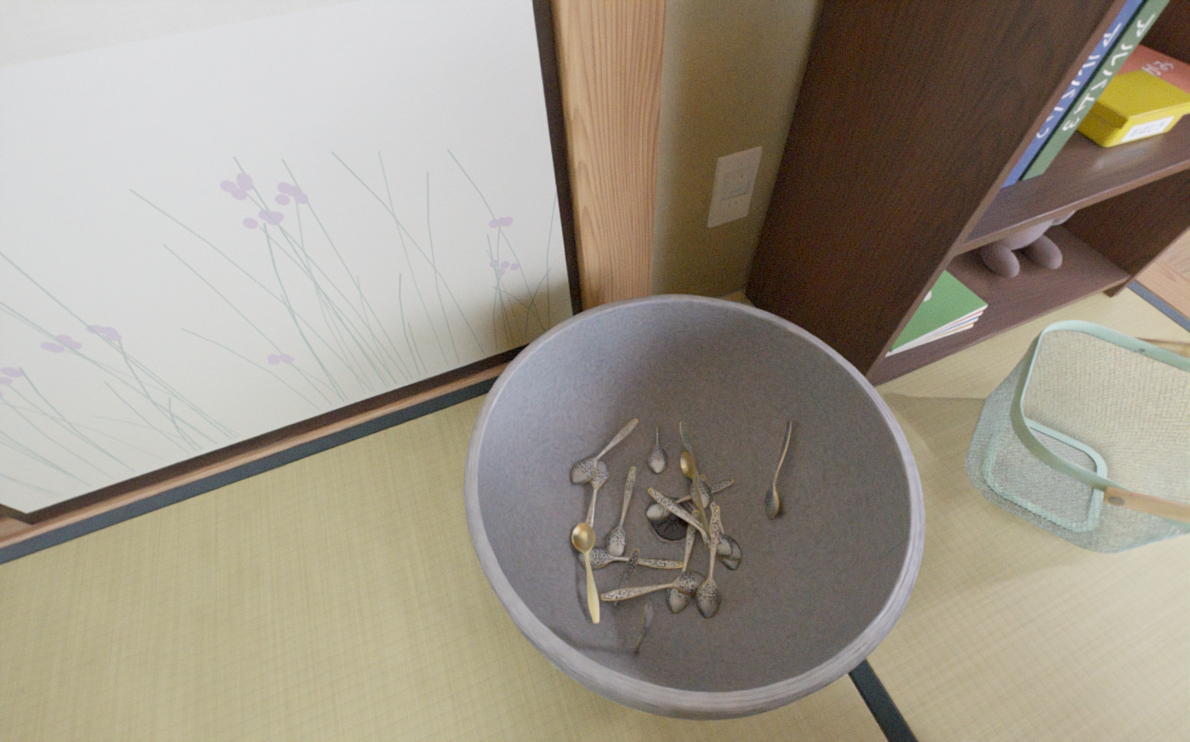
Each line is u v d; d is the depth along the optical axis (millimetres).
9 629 692
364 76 502
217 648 675
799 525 696
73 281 536
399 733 619
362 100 516
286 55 466
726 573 680
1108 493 593
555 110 602
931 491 776
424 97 537
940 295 874
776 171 810
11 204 467
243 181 529
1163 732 604
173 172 499
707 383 793
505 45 531
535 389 699
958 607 685
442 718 627
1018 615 679
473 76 540
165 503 789
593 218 718
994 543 731
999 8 444
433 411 873
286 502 787
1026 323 899
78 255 520
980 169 505
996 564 715
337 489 797
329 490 796
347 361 764
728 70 644
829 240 734
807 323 849
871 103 594
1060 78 421
